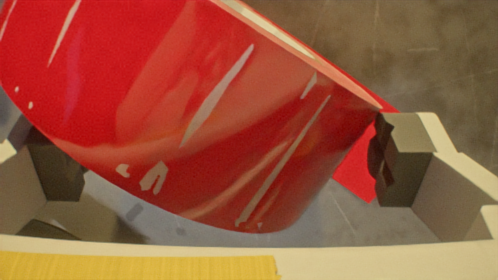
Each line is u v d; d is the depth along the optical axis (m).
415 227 0.171
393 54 0.160
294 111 0.078
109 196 0.193
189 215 0.082
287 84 0.075
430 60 0.157
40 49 0.074
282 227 0.101
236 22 0.068
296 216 0.104
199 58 0.070
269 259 0.058
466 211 0.086
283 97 0.076
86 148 0.075
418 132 0.096
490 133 0.158
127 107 0.072
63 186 0.095
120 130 0.074
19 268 0.053
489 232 0.072
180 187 0.079
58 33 0.072
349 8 0.159
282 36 0.139
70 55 0.072
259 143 0.079
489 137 0.159
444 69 0.157
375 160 0.106
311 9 0.162
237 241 0.186
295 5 0.162
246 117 0.075
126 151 0.075
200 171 0.078
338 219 0.176
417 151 0.091
